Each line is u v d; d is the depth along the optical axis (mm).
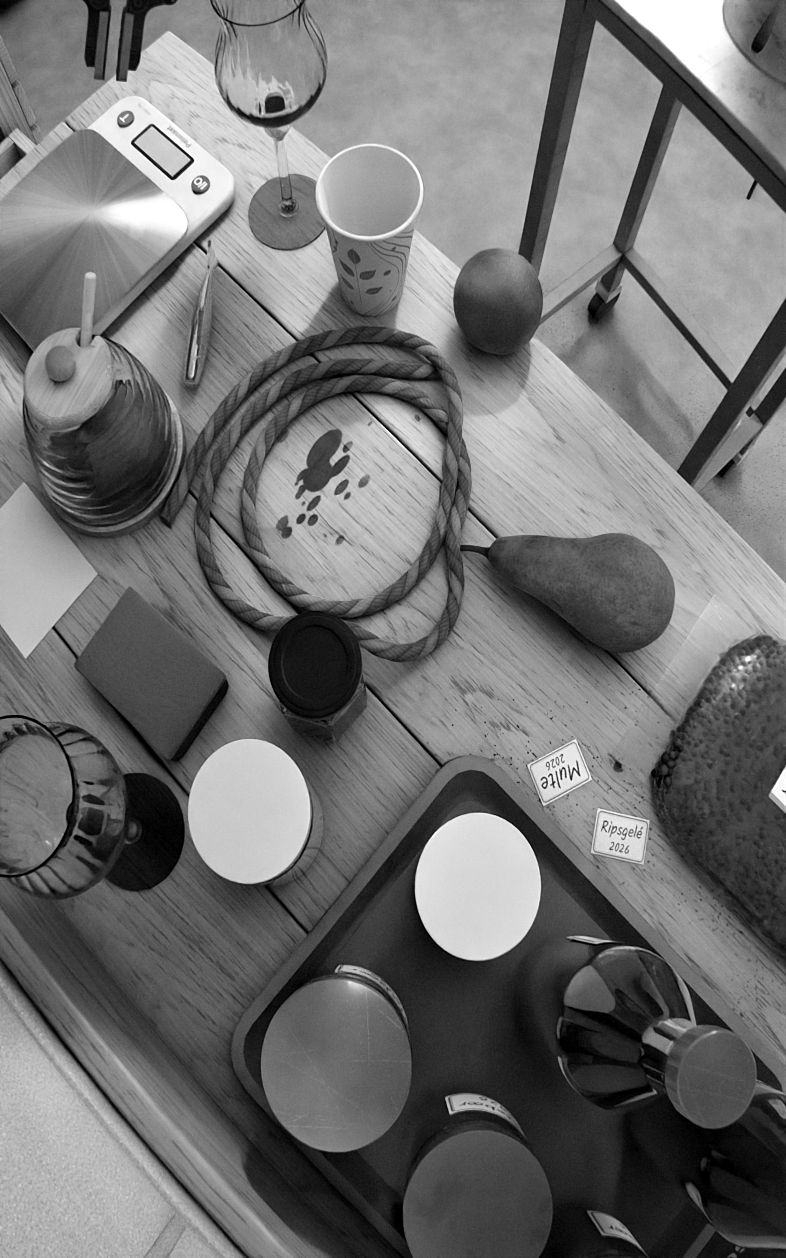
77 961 542
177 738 587
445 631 630
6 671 631
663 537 663
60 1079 441
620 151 1823
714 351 1470
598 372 1683
